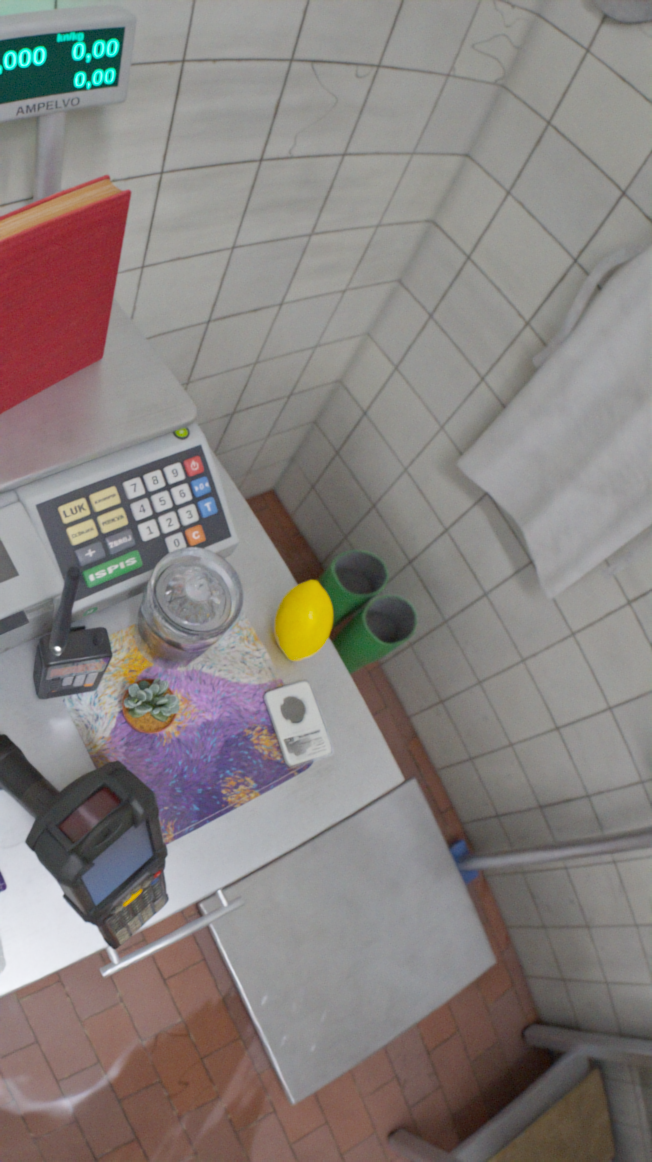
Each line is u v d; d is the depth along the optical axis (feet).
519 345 2.747
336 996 4.230
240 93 1.841
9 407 2.093
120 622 2.323
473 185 2.443
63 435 2.077
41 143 1.665
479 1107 4.173
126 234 2.394
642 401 2.068
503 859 4.010
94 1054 4.425
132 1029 4.472
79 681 2.079
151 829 1.549
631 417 2.164
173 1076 4.369
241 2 1.451
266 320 3.292
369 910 4.392
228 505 2.228
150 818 1.490
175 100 1.821
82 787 1.484
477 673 4.132
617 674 2.950
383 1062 4.336
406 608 4.131
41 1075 4.386
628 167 1.572
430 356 3.384
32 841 1.476
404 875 4.454
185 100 1.829
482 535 3.628
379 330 3.664
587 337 2.210
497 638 3.830
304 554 5.486
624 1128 3.349
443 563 4.069
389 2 1.453
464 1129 4.128
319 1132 4.205
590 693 3.193
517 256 2.459
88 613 2.248
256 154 2.154
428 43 1.652
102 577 2.167
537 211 2.190
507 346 2.825
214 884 2.079
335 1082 4.312
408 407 3.760
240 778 2.162
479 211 2.511
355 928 4.360
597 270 1.984
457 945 4.294
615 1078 3.468
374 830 4.551
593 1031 3.702
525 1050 4.282
